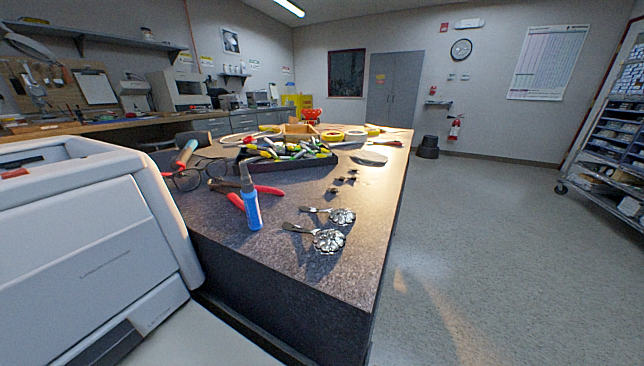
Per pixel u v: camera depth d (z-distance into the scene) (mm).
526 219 1730
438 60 3166
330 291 198
